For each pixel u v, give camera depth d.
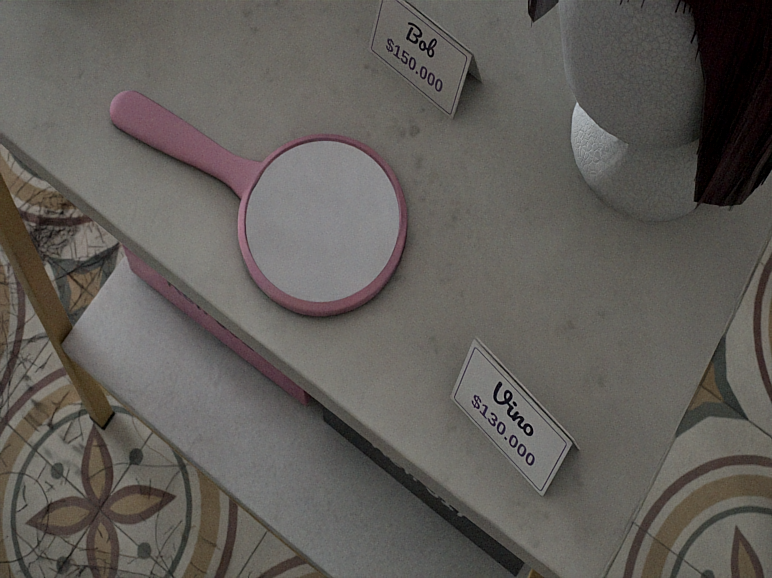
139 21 0.832
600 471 0.691
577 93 0.656
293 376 0.732
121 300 1.325
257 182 0.763
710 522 1.451
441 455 0.697
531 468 0.682
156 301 1.323
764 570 1.423
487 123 0.790
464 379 0.695
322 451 1.249
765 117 0.583
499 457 0.696
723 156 0.608
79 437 1.515
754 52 0.545
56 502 1.479
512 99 0.798
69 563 1.444
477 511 0.683
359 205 0.755
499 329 0.729
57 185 0.790
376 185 0.760
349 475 1.237
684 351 0.721
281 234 0.747
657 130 0.632
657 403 0.707
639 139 0.647
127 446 1.509
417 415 0.708
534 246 0.752
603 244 0.752
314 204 0.756
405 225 0.748
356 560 1.200
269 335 0.731
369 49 0.815
